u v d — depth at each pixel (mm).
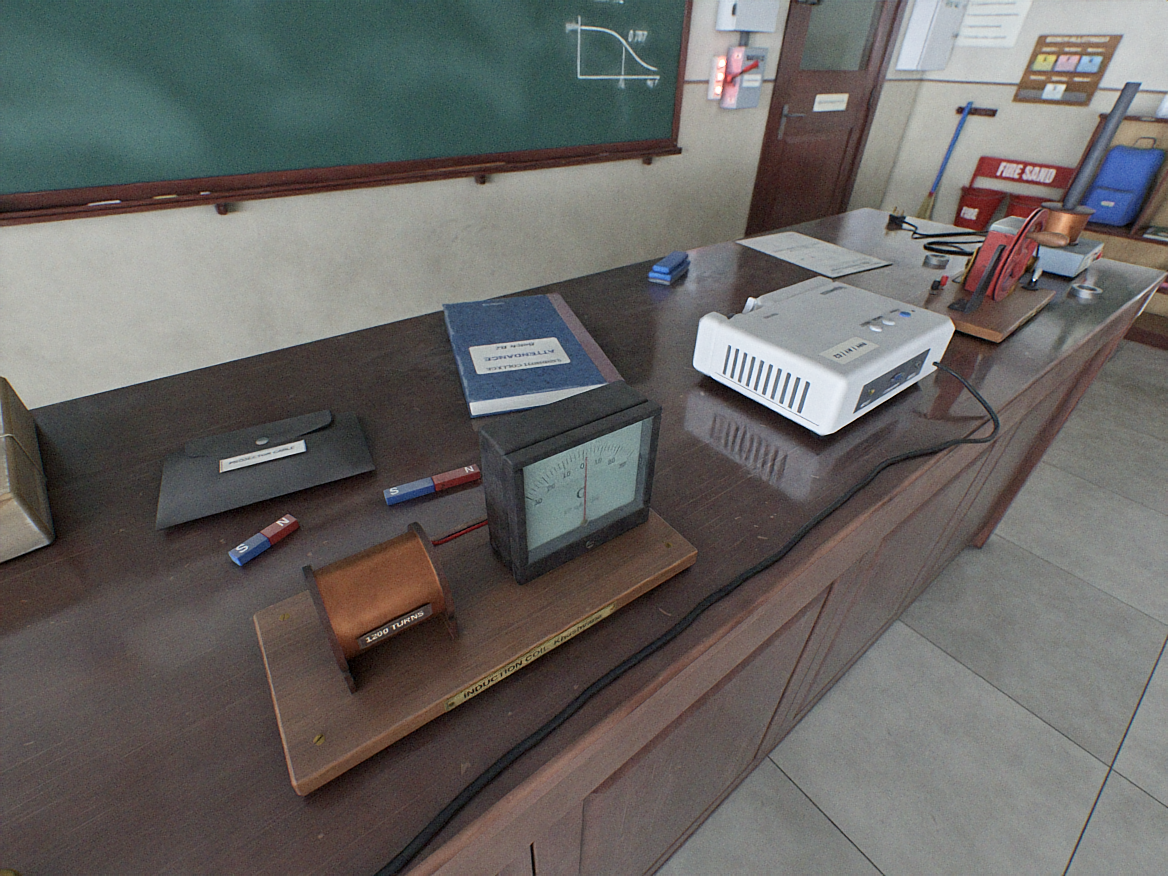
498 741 366
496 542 457
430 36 1772
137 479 574
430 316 940
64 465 590
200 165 1569
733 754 873
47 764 347
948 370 738
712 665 490
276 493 544
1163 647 1461
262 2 1487
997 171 3548
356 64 1684
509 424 406
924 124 3795
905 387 728
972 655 1428
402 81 1783
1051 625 1510
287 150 1680
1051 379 948
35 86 1310
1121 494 1981
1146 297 1244
